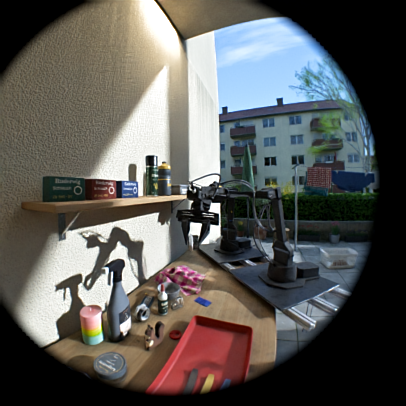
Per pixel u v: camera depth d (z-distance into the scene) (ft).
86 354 1.416
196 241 1.795
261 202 14.359
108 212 2.359
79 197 1.592
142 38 3.027
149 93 3.251
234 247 3.978
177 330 1.797
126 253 2.656
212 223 2.017
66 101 1.811
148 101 3.222
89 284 2.044
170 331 1.806
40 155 1.588
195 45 5.762
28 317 1.372
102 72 2.243
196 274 3.189
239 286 2.725
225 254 3.875
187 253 4.323
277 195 2.434
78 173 1.967
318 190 11.363
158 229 3.484
